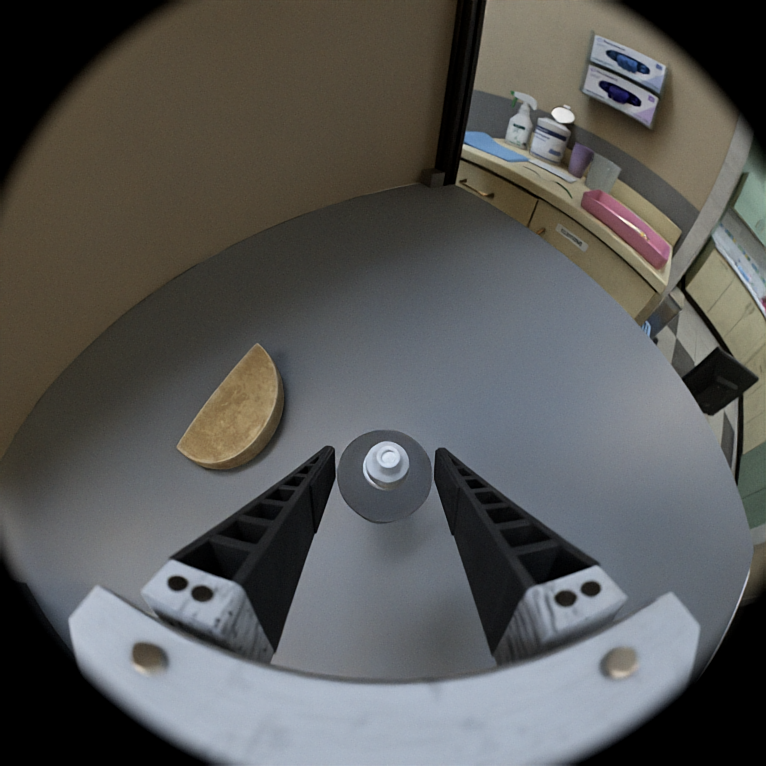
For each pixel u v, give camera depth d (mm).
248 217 392
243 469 238
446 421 277
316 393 284
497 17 349
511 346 328
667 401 302
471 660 152
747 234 842
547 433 274
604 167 591
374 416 275
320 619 173
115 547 161
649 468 249
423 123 422
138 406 255
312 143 352
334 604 183
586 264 529
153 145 185
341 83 277
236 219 379
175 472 225
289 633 161
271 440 255
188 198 291
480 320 346
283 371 294
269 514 72
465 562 75
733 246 1135
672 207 458
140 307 336
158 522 194
